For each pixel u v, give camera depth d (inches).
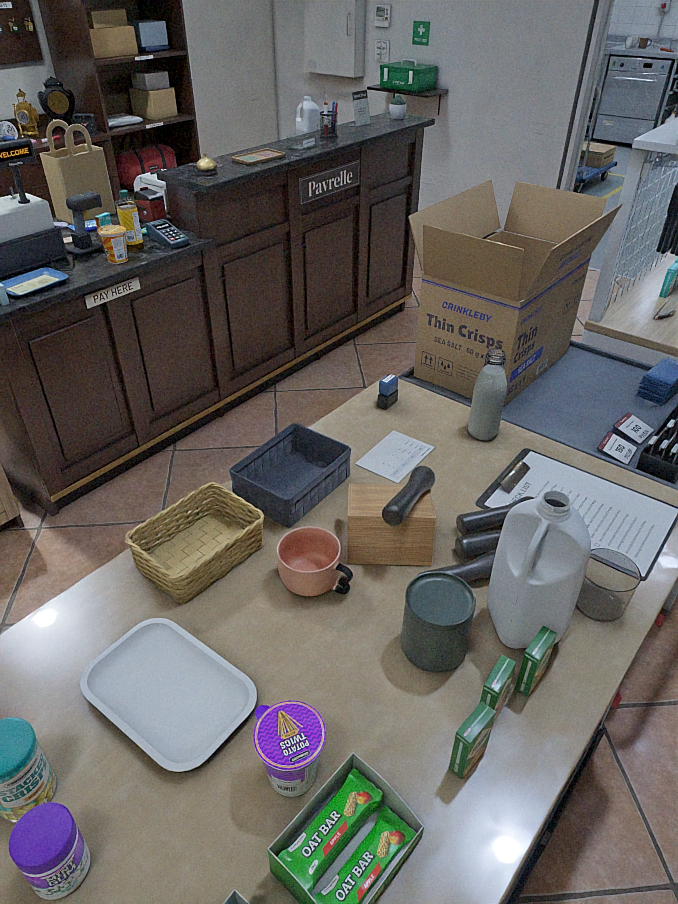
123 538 96.60
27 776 30.35
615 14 282.32
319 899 28.77
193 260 100.11
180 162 182.68
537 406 63.88
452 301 60.91
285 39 199.11
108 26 149.40
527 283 71.67
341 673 38.09
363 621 41.02
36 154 143.89
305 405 124.69
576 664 38.60
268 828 31.46
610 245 69.08
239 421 120.46
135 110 168.10
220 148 201.86
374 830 30.84
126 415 102.65
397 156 130.47
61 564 92.55
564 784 33.17
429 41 171.66
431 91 172.02
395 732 35.25
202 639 39.96
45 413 91.38
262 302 115.84
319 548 44.61
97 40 148.39
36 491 99.34
